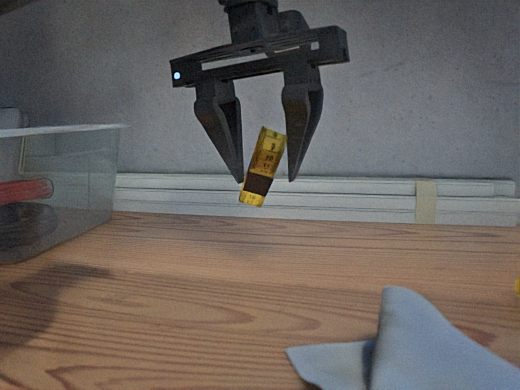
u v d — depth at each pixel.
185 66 0.383
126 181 0.654
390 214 0.495
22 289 0.352
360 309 0.275
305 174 0.595
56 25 0.732
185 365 0.229
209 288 0.338
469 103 0.487
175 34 0.648
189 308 0.303
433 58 0.499
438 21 0.489
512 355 0.195
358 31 0.537
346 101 0.557
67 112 0.746
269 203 0.561
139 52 0.676
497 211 0.438
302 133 0.320
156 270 0.387
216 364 0.228
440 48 0.493
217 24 0.619
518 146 0.466
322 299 0.299
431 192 0.471
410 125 0.524
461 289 0.284
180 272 0.378
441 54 0.494
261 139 0.319
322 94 0.340
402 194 0.493
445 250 0.375
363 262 0.367
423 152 0.521
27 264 0.417
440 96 0.502
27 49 0.764
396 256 0.373
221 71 0.356
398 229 0.463
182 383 0.212
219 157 0.646
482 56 0.471
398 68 0.521
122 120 0.704
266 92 0.603
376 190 0.507
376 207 0.502
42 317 0.298
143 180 0.642
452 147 0.503
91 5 0.700
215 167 0.650
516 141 0.466
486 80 0.473
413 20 0.503
